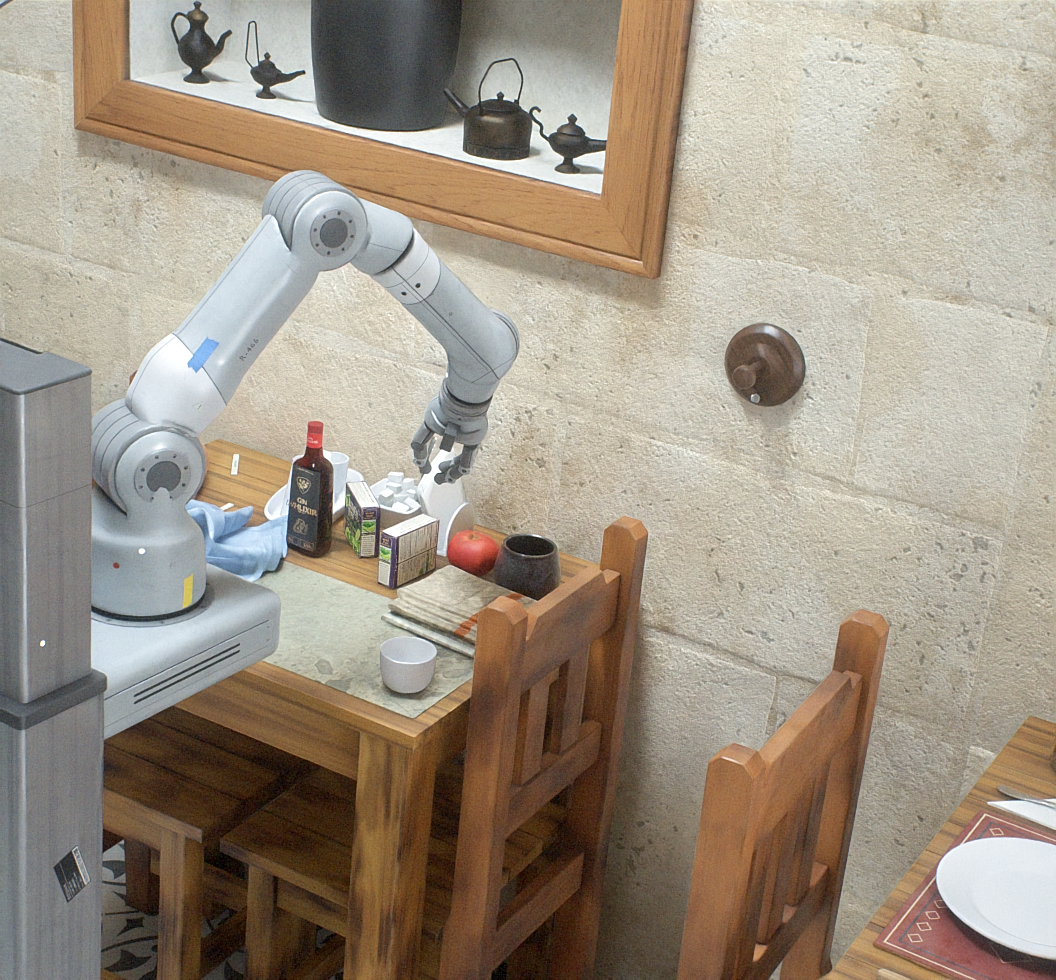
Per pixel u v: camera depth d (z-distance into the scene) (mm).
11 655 1780
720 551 2489
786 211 2298
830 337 2319
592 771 2507
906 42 2166
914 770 2444
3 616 1770
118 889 3097
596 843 2541
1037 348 2196
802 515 2412
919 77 2170
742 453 2430
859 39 2192
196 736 2681
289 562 2486
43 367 1722
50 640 1794
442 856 2470
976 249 2196
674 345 2430
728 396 2414
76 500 1765
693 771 2617
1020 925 1900
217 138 2671
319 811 2539
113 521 1965
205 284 2791
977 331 2225
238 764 2625
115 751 2629
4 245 2970
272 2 2849
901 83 2182
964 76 2144
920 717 2416
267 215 1967
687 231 2374
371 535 2505
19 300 2989
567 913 2603
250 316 1948
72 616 1808
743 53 2267
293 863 2428
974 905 1920
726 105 2297
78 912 1928
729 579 2495
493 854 2256
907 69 2174
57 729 1819
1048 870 1988
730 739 2571
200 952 2653
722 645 2530
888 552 2367
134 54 2738
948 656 2370
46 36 2798
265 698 2264
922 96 2174
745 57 2267
